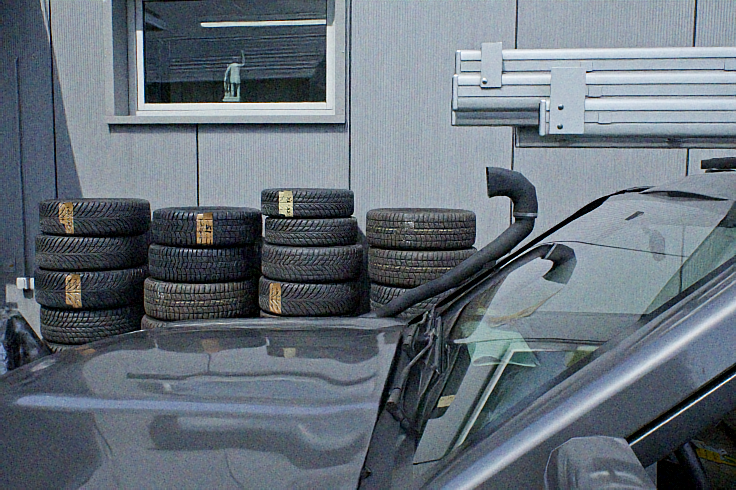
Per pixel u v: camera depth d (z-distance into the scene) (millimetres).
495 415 1440
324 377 1812
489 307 2644
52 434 1563
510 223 4162
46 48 4487
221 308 3809
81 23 4434
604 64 1332
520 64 1351
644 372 1039
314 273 3711
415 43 4131
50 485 1341
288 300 3743
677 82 1290
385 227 3638
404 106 4177
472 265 2702
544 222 4121
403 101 4177
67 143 4530
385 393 1746
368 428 1493
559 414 1060
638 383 1038
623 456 843
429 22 4106
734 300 1041
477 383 1705
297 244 3736
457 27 4087
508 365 1828
